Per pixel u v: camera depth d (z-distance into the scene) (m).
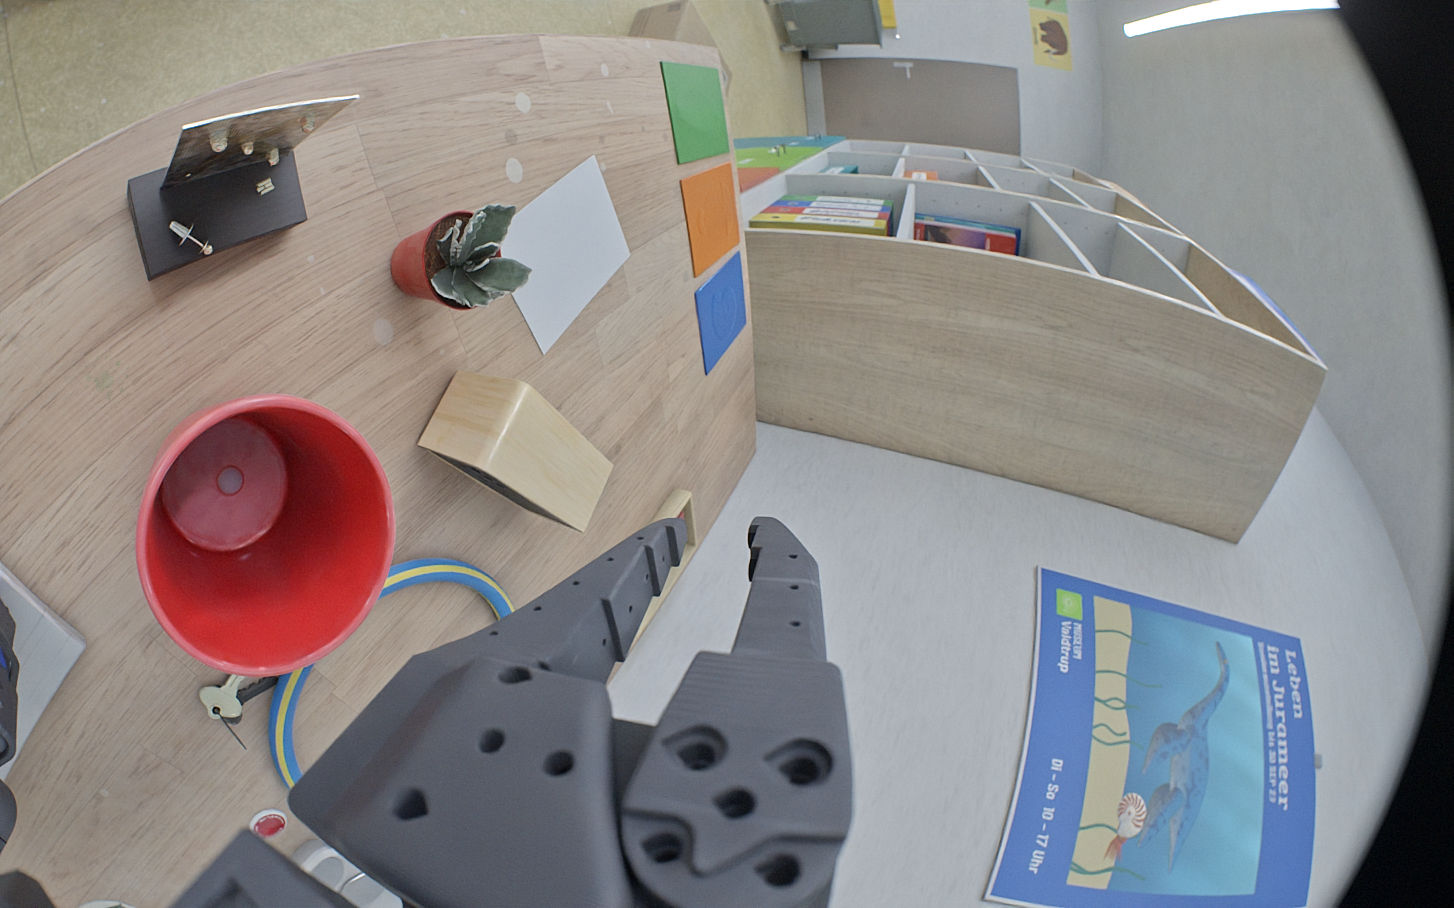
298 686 0.235
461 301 0.233
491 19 1.090
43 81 0.297
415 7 0.895
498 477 0.269
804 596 0.076
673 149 0.463
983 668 0.479
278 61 0.700
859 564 0.668
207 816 0.192
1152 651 0.358
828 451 0.875
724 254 0.611
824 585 0.658
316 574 0.198
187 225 0.142
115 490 0.153
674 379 0.570
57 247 0.106
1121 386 0.469
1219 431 0.349
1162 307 0.362
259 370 0.207
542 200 0.335
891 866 0.342
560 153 0.338
